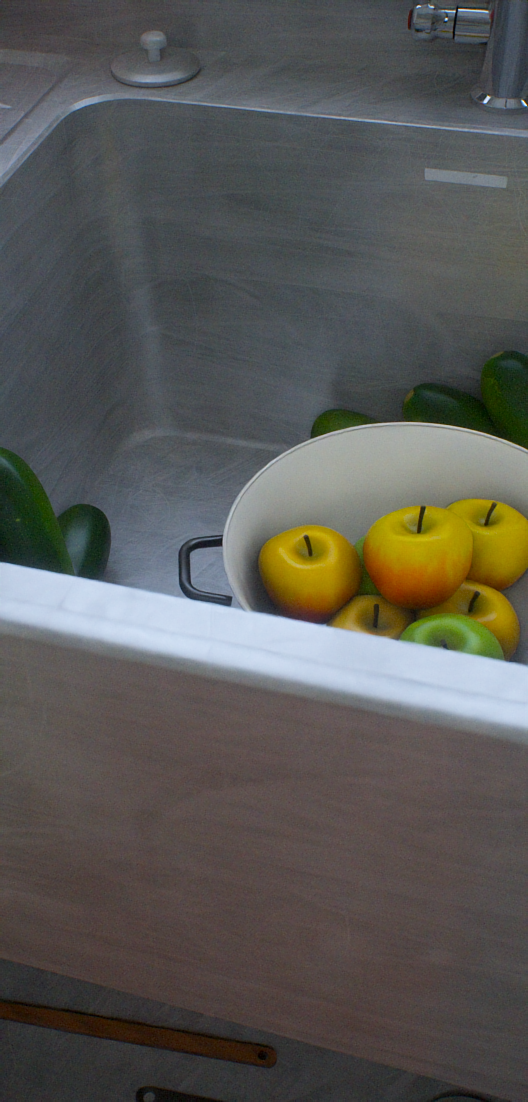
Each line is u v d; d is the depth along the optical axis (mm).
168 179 940
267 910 618
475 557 840
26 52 965
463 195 880
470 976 603
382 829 541
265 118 886
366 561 813
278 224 937
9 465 797
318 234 933
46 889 672
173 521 1009
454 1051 661
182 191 943
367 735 489
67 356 950
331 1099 1035
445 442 901
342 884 581
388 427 904
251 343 1014
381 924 595
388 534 794
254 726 507
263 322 998
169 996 718
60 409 952
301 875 586
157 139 922
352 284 952
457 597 834
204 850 597
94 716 547
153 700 516
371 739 490
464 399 948
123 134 923
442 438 901
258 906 618
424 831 533
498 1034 634
